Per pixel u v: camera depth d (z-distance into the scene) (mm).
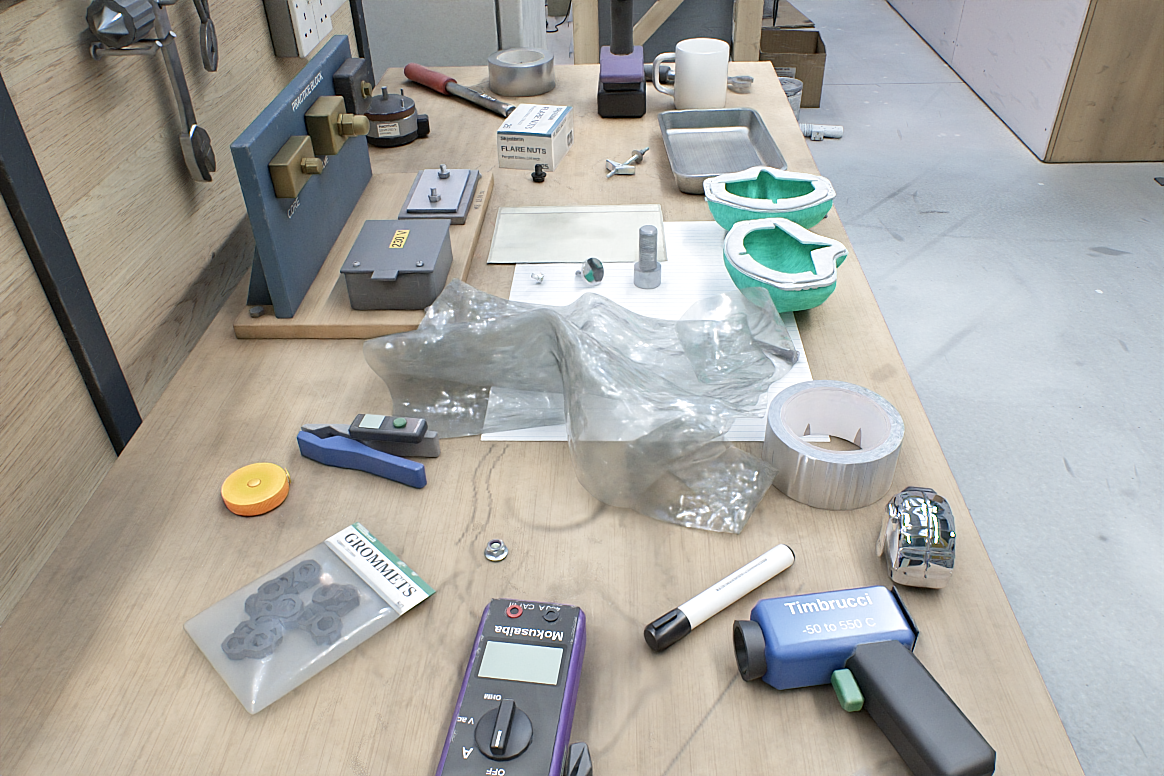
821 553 654
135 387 880
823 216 1015
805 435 760
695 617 592
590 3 3298
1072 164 3416
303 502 713
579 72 1587
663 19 3323
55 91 756
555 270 1006
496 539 661
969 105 3965
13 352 704
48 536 747
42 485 739
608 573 644
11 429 702
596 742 537
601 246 1044
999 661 575
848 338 880
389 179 1183
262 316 910
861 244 2943
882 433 706
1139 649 1644
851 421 741
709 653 586
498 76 1481
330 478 735
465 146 1318
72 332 766
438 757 532
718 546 662
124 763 534
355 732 547
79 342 773
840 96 4108
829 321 906
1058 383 2303
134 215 878
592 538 672
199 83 1013
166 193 940
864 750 528
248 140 806
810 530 673
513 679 538
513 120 1246
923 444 749
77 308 769
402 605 613
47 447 746
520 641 561
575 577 642
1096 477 2016
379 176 1192
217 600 634
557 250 1040
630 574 643
